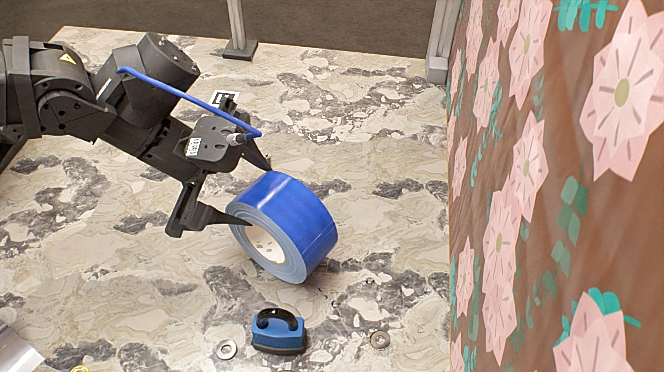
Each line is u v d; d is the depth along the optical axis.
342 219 0.696
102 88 0.434
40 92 0.382
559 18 0.333
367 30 2.437
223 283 0.622
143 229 0.675
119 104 0.439
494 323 0.403
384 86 0.907
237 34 0.936
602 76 0.256
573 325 0.255
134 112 0.442
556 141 0.314
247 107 0.857
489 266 0.443
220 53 0.968
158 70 0.429
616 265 0.219
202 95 0.877
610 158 0.237
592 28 0.276
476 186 0.541
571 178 0.283
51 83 0.382
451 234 0.661
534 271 0.325
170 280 0.622
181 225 0.508
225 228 0.680
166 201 0.710
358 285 0.625
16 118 0.392
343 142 0.803
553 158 0.316
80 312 0.588
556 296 0.283
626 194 0.218
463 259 0.562
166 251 0.652
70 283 0.614
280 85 0.902
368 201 0.720
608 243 0.229
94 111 0.410
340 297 0.613
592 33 0.275
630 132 0.220
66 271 0.626
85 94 0.404
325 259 0.650
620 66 0.237
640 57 0.218
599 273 0.234
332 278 0.631
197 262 0.642
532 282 0.326
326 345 0.570
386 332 0.581
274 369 0.549
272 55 0.967
